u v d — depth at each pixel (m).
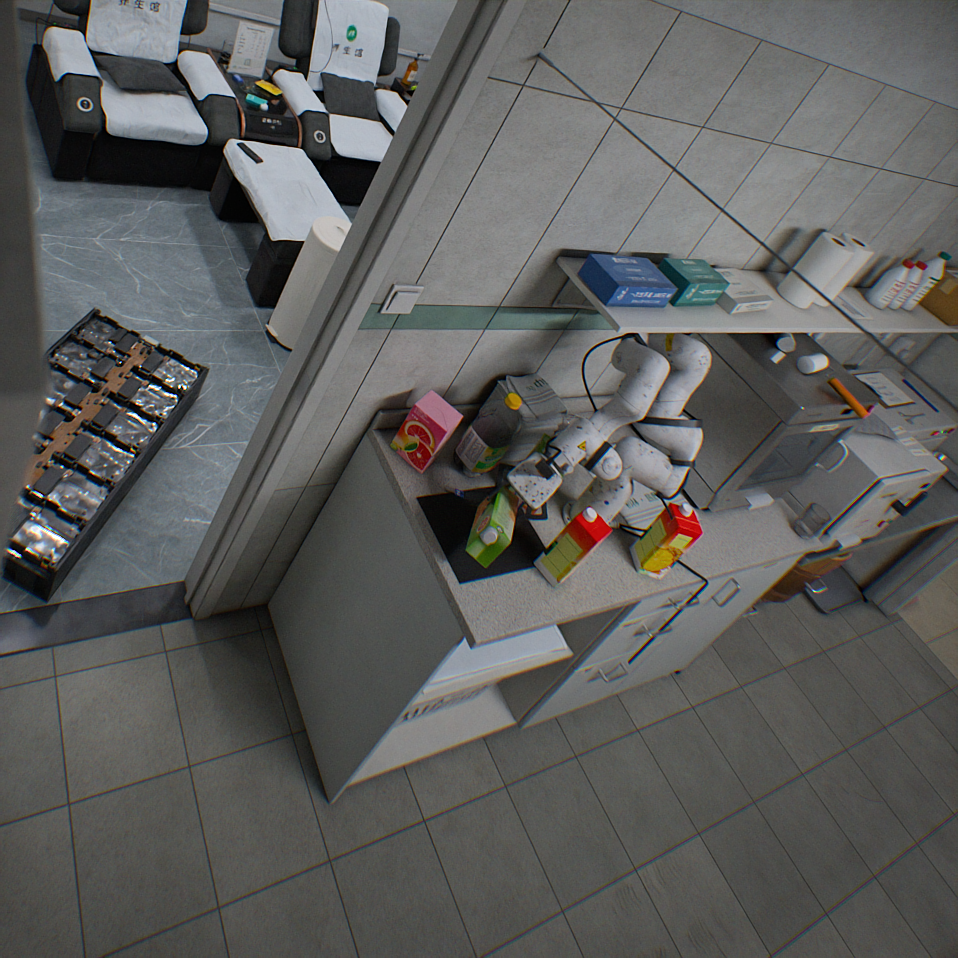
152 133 3.920
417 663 1.854
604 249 2.071
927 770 3.001
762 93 1.941
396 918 1.954
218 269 3.812
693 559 2.182
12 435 0.324
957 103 2.374
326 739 2.145
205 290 3.644
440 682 1.966
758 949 2.230
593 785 2.433
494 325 2.077
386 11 5.123
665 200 2.049
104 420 2.645
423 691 1.935
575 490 2.224
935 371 3.578
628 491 2.004
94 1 4.148
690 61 1.761
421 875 2.052
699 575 2.130
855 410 2.230
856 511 2.438
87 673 2.132
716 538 2.295
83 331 2.950
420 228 1.732
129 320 3.291
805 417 2.179
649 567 2.044
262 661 2.344
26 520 2.267
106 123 3.768
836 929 2.365
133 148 3.947
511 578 1.876
